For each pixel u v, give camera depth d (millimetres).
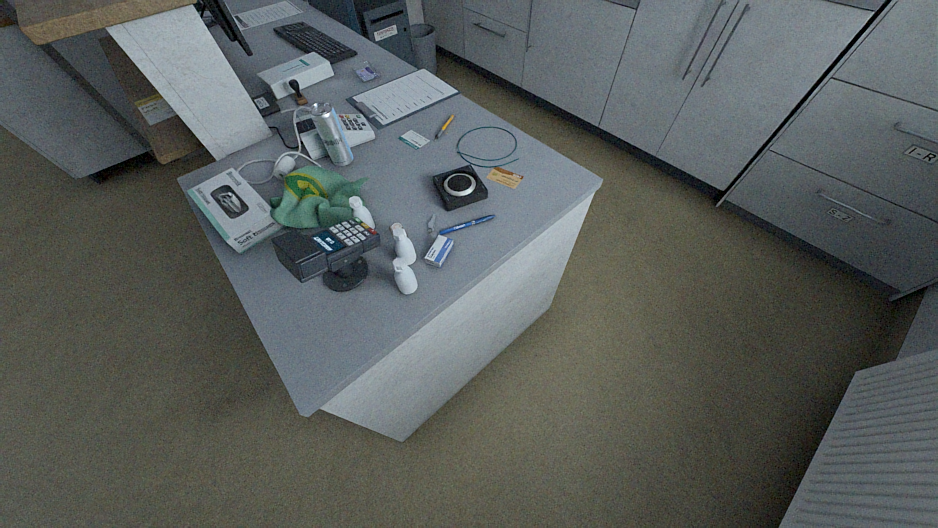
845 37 1084
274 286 677
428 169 867
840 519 773
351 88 1115
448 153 901
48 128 1724
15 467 1159
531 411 1204
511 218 760
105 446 1187
